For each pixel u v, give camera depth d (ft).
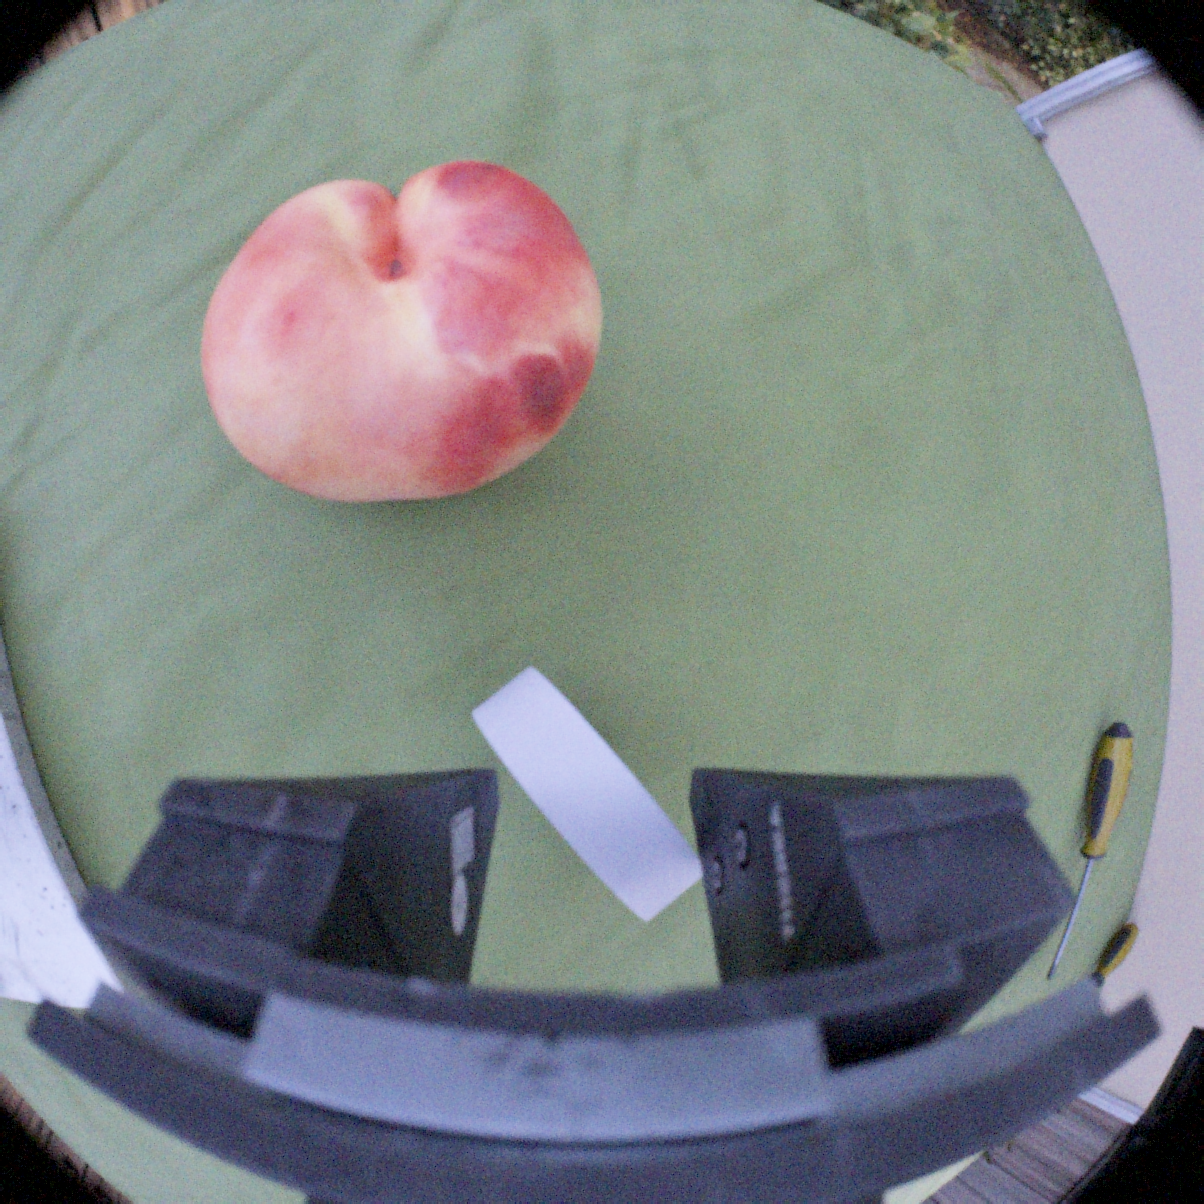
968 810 0.166
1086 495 0.948
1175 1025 0.849
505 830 0.594
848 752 0.728
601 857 0.376
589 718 0.619
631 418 0.625
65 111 0.338
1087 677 0.961
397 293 0.318
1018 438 0.852
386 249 0.342
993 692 0.831
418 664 0.566
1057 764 0.931
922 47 1.822
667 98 0.634
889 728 0.751
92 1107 0.372
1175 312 0.894
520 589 0.595
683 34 0.643
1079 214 1.078
